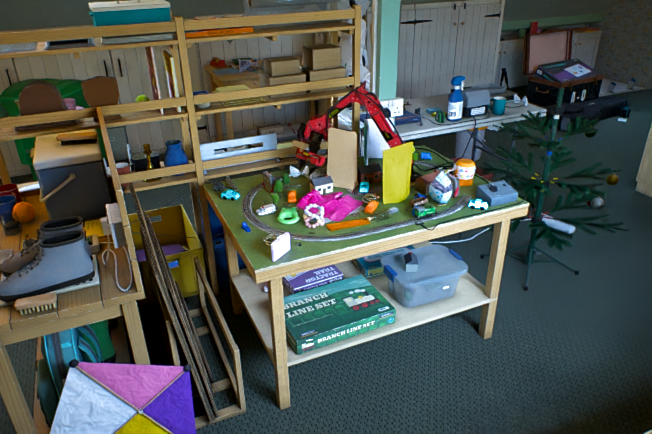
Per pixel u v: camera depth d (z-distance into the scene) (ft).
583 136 16.837
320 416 7.110
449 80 19.105
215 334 8.376
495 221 7.233
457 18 18.167
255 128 15.959
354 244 6.430
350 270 8.810
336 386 7.583
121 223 5.268
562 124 17.240
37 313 5.163
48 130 7.362
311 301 7.662
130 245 5.202
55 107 7.362
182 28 7.468
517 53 21.588
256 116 16.737
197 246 9.722
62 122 7.482
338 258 6.385
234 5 14.690
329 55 8.826
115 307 5.570
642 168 12.926
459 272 8.707
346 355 8.145
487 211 7.129
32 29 13.388
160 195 13.404
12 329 5.077
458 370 7.826
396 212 7.163
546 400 7.294
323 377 7.743
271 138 8.969
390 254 8.894
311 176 8.163
